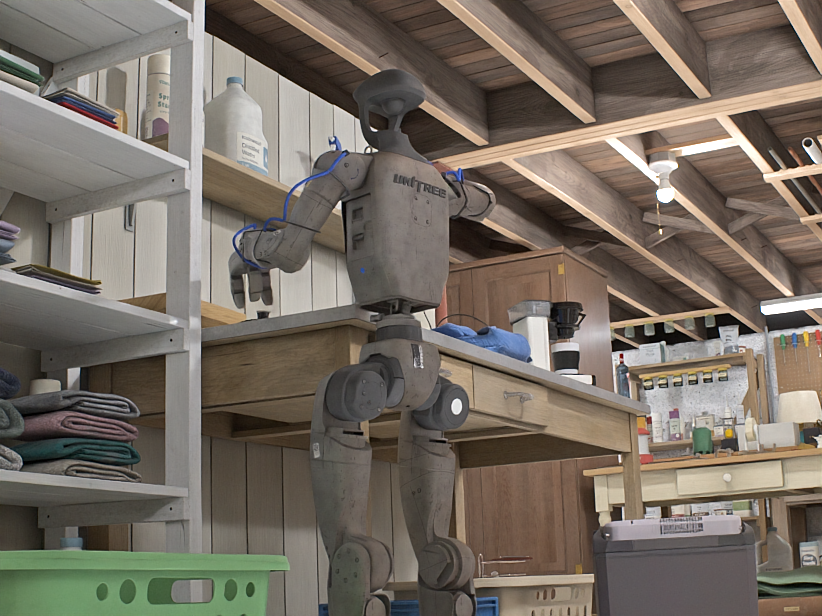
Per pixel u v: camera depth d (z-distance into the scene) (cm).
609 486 519.1
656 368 795.2
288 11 331.4
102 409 235.5
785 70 390.5
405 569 394.9
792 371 776.9
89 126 229.9
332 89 427.4
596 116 419.8
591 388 348.8
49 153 242.2
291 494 344.9
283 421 304.2
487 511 541.8
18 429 213.6
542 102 430.6
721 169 534.1
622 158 516.1
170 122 261.0
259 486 332.2
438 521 235.7
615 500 516.7
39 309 226.9
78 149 240.8
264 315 256.7
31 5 251.0
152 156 246.8
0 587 157.1
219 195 326.0
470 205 256.5
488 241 626.2
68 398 228.8
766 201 581.5
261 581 191.7
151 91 296.0
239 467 325.6
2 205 260.6
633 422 388.2
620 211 560.5
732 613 295.5
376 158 231.2
